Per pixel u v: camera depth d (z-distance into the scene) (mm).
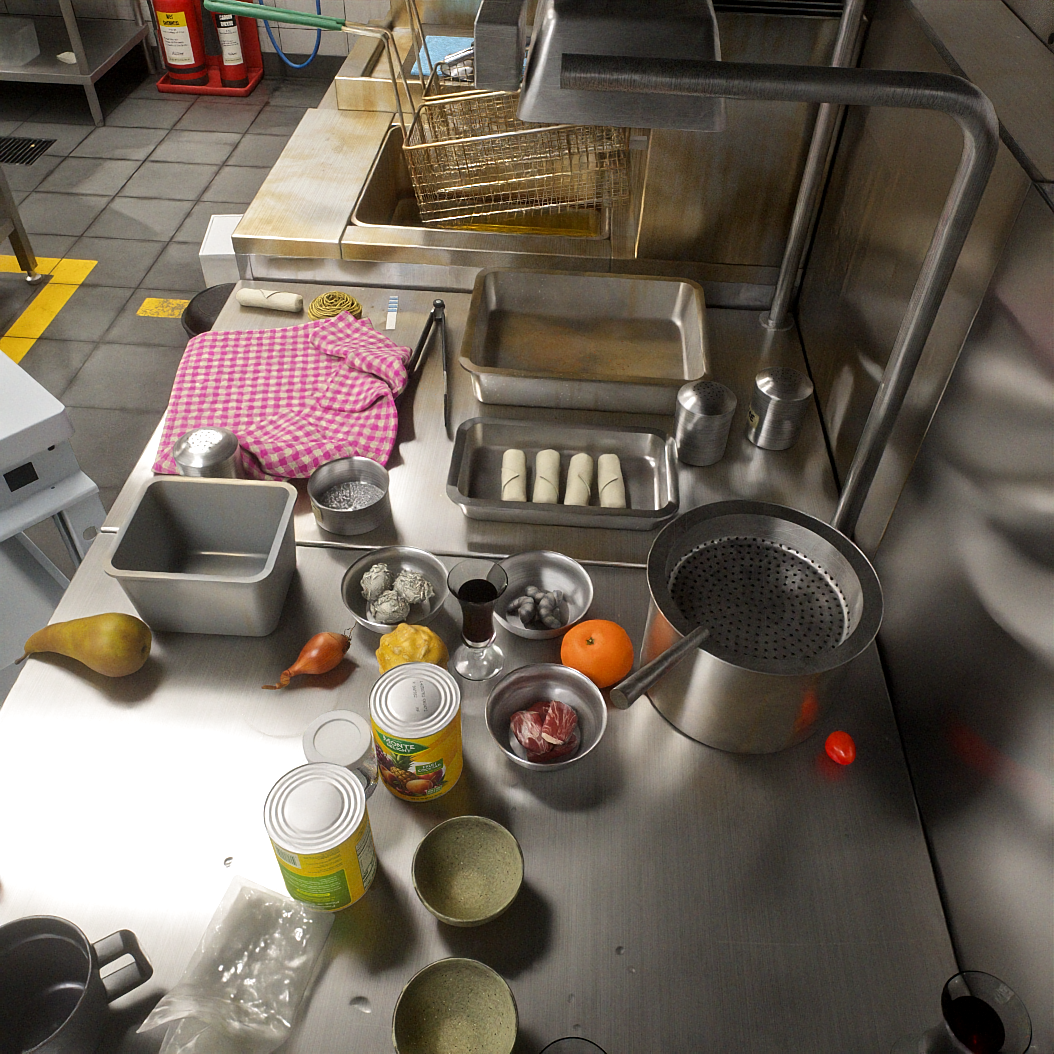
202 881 764
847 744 844
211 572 1000
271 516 983
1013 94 832
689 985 717
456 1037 676
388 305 1393
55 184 3400
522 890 766
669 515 1030
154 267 3004
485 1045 670
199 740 858
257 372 1258
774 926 751
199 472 1010
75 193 3354
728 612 852
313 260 1411
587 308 1372
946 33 949
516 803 822
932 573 838
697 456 1138
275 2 4015
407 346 1318
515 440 1149
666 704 873
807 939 744
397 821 806
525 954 730
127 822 799
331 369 1266
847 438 1113
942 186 874
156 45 4172
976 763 730
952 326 831
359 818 699
